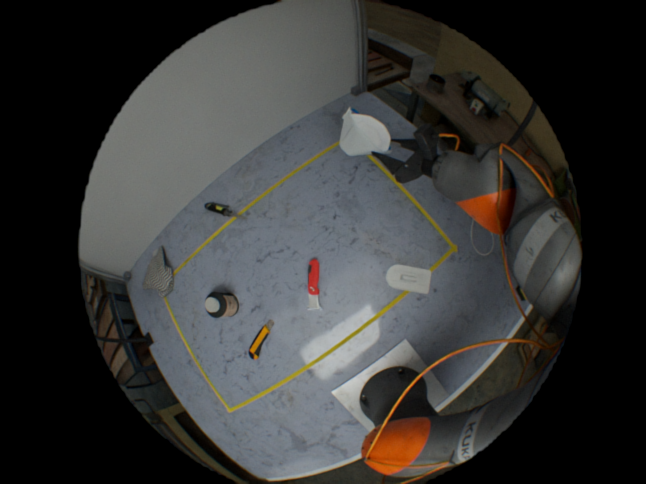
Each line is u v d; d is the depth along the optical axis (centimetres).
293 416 67.3
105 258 64.6
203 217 87.6
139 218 71.8
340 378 69.7
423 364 67.2
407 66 126.8
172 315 79.4
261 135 88.3
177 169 71.0
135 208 66.4
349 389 67.7
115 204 55.0
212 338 76.1
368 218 81.0
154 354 76.0
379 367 68.6
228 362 73.7
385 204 81.6
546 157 81.2
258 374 72.0
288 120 90.5
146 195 67.2
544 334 117.6
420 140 38.1
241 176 90.0
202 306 79.2
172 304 80.5
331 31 55.3
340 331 73.4
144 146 50.6
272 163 89.9
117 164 44.4
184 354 75.3
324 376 70.3
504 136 88.6
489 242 74.8
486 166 30.1
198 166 78.1
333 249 79.6
